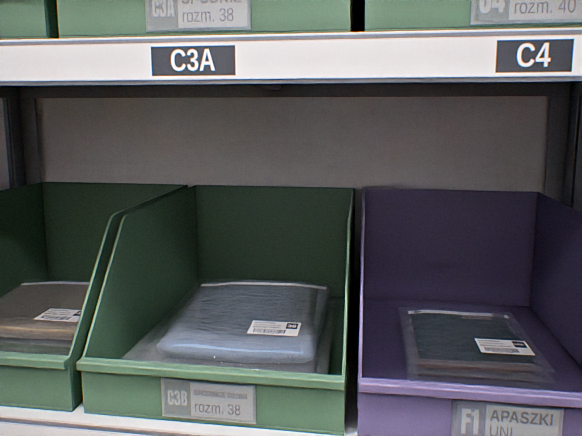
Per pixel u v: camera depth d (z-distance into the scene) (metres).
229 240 1.065
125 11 0.568
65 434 0.634
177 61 0.546
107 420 0.636
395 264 1.023
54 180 1.142
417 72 0.513
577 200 0.979
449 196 0.989
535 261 0.968
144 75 0.553
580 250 0.769
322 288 0.937
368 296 1.040
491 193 0.977
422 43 0.509
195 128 1.079
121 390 0.638
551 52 0.493
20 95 1.107
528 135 0.988
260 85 0.856
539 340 0.848
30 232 1.070
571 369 0.753
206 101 1.068
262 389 0.611
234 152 1.075
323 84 1.013
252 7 0.548
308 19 0.542
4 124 1.140
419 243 1.010
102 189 1.088
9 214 1.005
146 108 1.088
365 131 1.031
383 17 0.531
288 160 1.061
